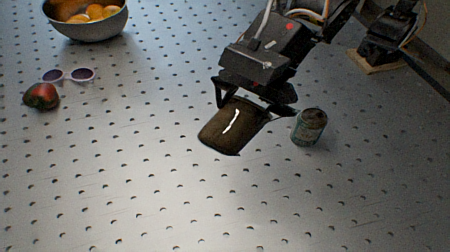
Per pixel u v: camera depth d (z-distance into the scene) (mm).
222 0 1260
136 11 1220
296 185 795
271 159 839
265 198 776
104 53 1082
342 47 1095
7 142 874
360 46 1026
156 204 768
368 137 878
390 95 967
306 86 990
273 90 499
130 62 1064
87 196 781
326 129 894
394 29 874
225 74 516
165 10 1223
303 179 805
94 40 1069
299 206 763
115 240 719
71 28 1003
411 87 985
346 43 1107
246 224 739
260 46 435
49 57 1072
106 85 996
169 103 952
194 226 736
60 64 1052
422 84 993
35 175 815
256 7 1232
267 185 796
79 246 711
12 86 995
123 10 1040
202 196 779
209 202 770
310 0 482
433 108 937
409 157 841
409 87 986
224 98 551
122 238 721
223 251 704
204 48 1095
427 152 849
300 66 1041
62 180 806
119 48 1097
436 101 952
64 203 770
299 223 739
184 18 1193
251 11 1217
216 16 1199
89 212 757
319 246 709
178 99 961
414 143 866
